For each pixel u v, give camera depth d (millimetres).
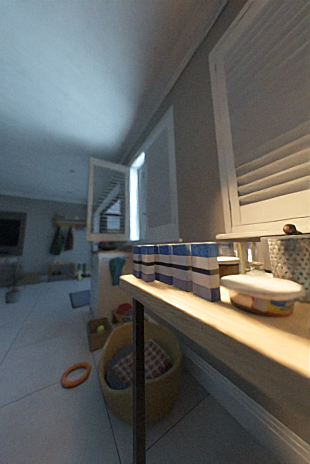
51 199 4330
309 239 251
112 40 1091
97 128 1888
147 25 1022
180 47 1130
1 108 1588
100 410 752
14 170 2822
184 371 972
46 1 912
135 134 1965
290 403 119
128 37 1078
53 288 3139
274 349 137
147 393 680
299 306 228
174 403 760
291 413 547
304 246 247
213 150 913
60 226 4273
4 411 760
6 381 934
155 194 1519
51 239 4209
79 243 4589
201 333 198
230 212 801
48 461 576
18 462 576
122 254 1803
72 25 1013
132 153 2133
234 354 159
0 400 817
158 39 1093
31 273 3826
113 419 711
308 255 244
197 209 1000
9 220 3699
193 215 1028
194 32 1046
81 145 2191
